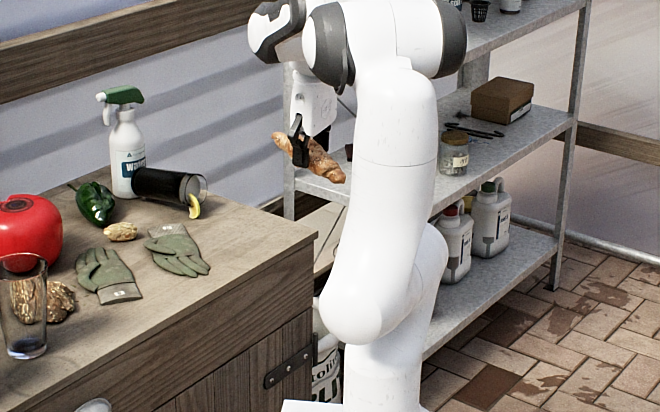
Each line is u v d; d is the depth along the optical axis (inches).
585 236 155.33
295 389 88.68
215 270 78.77
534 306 142.27
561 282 148.16
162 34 100.53
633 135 144.53
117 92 85.78
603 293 145.67
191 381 77.06
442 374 127.80
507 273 135.21
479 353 131.97
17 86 88.64
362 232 56.84
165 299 74.95
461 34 56.76
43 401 65.64
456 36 56.61
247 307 80.21
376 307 55.92
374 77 55.23
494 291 131.12
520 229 146.28
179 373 75.70
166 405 75.46
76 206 87.93
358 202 56.88
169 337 73.77
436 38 56.33
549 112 136.78
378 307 55.95
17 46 87.58
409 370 60.86
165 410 75.52
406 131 54.46
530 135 129.62
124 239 82.32
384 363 60.52
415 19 56.13
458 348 132.98
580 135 148.17
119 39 96.35
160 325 72.41
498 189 138.19
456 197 115.42
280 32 66.95
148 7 98.27
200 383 77.99
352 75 55.74
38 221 75.71
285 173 117.38
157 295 75.42
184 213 87.13
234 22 108.25
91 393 68.92
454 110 136.81
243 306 79.77
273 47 69.91
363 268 56.43
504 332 136.38
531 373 128.31
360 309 55.85
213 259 80.27
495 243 137.57
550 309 141.90
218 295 76.71
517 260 138.33
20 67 88.38
